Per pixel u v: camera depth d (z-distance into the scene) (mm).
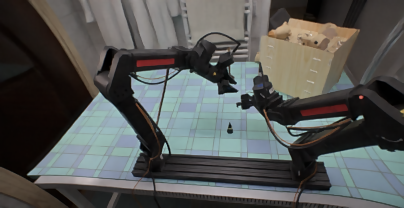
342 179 694
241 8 1215
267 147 819
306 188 679
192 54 656
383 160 736
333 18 2826
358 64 2208
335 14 2773
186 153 836
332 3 2880
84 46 1567
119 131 969
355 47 2275
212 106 1036
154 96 1148
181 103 1079
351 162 736
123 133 957
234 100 1054
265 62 1026
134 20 1451
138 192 766
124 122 1012
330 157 759
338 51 821
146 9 1327
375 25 2010
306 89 942
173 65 617
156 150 699
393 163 728
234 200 710
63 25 1388
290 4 4280
